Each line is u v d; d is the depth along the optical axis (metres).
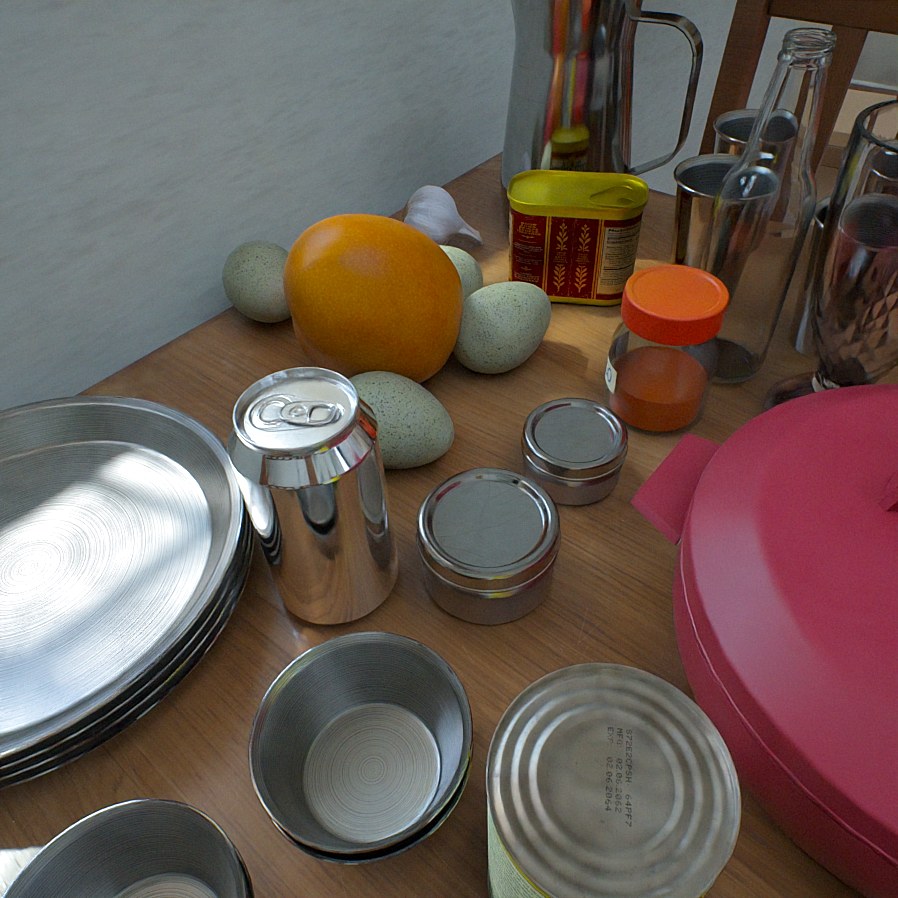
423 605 0.385
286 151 0.614
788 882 0.288
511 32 0.774
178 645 0.333
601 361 0.526
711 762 0.224
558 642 0.367
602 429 0.429
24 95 0.447
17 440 0.443
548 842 0.210
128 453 0.441
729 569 0.281
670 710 0.237
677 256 0.546
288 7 0.559
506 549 0.357
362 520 0.327
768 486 0.300
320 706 0.320
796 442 0.318
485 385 0.512
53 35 0.446
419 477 0.451
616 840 0.210
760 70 1.371
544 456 0.411
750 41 0.808
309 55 0.592
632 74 0.577
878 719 0.232
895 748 0.228
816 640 0.251
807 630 0.253
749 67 0.828
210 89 0.538
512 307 0.482
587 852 0.208
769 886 0.288
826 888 0.286
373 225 0.414
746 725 0.261
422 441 0.427
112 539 0.394
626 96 0.578
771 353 0.525
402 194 0.749
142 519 0.403
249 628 0.379
